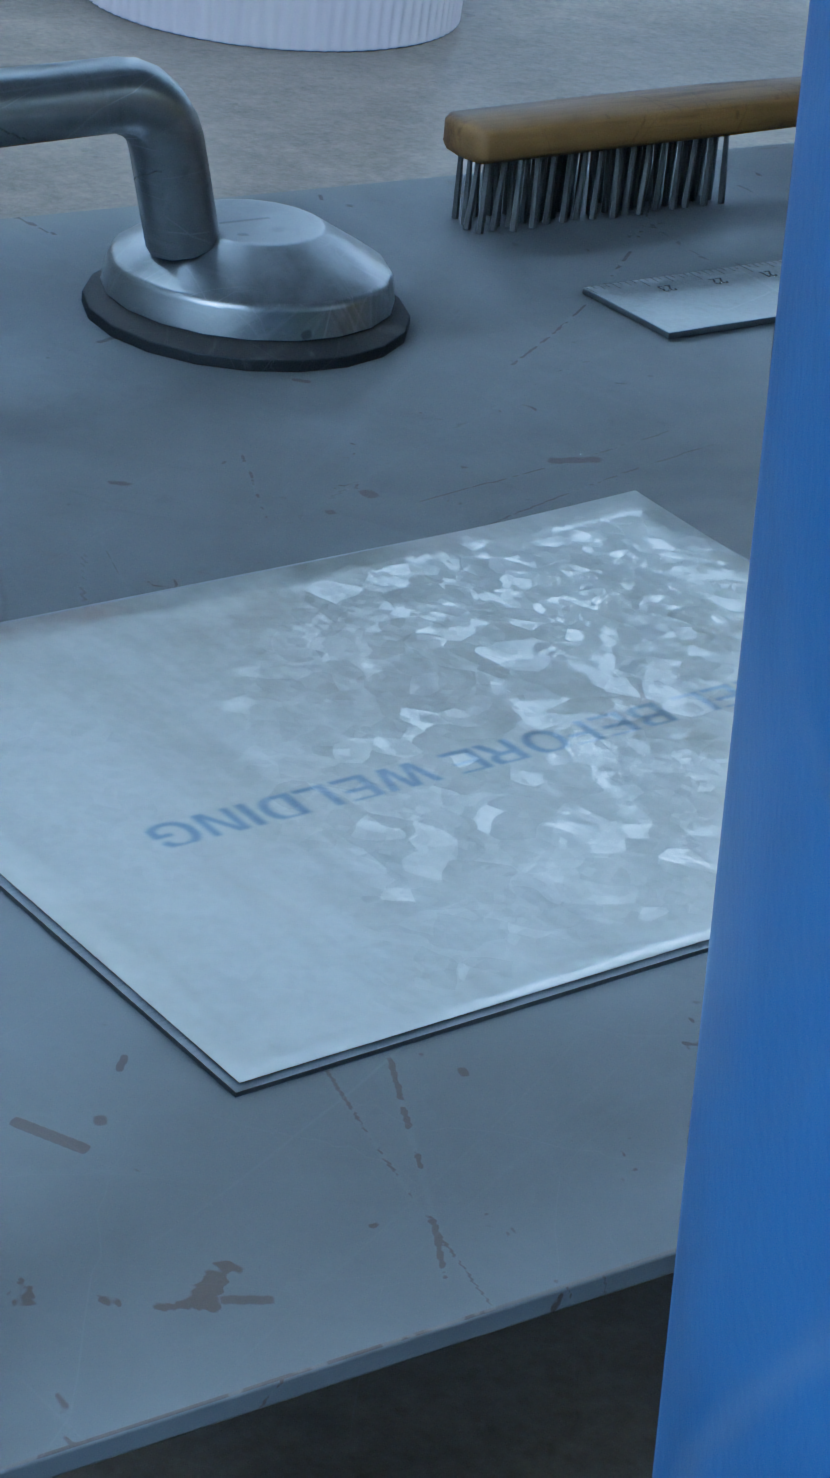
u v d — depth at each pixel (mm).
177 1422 611
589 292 1211
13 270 1171
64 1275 645
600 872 812
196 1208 669
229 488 1012
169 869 790
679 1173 700
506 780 851
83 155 1995
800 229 331
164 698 873
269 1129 698
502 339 1160
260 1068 715
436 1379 961
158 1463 914
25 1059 712
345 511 1005
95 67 1065
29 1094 700
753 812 350
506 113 1259
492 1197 684
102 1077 709
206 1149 689
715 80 2309
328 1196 678
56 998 736
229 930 767
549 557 982
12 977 742
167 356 1109
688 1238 389
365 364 1123
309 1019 736
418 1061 728
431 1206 679
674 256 1266
